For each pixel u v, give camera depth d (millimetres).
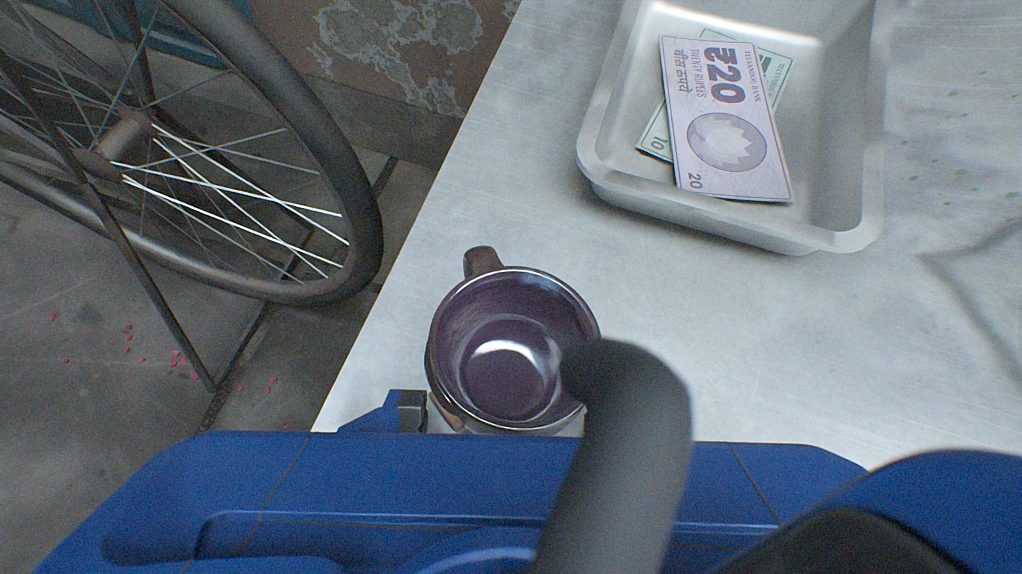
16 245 1023
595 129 278
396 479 144
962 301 281
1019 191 315
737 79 342
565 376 56
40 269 1002
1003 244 298
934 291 283
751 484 144
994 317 277
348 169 542
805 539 51
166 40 1237
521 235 287
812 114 336
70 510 822
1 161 826
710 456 156
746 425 245
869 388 256
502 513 133
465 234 286
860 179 271
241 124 1193
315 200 1107
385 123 1089
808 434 244
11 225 1042
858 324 272
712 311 271
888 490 50
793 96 345
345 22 916
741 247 290
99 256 1021
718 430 243
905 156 326
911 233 300
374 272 714
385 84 1002
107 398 898
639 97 339
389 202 1114
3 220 1046
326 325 977
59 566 111
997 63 361
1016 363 266
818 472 150
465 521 132
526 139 320
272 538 128
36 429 873
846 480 147
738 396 251
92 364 924
